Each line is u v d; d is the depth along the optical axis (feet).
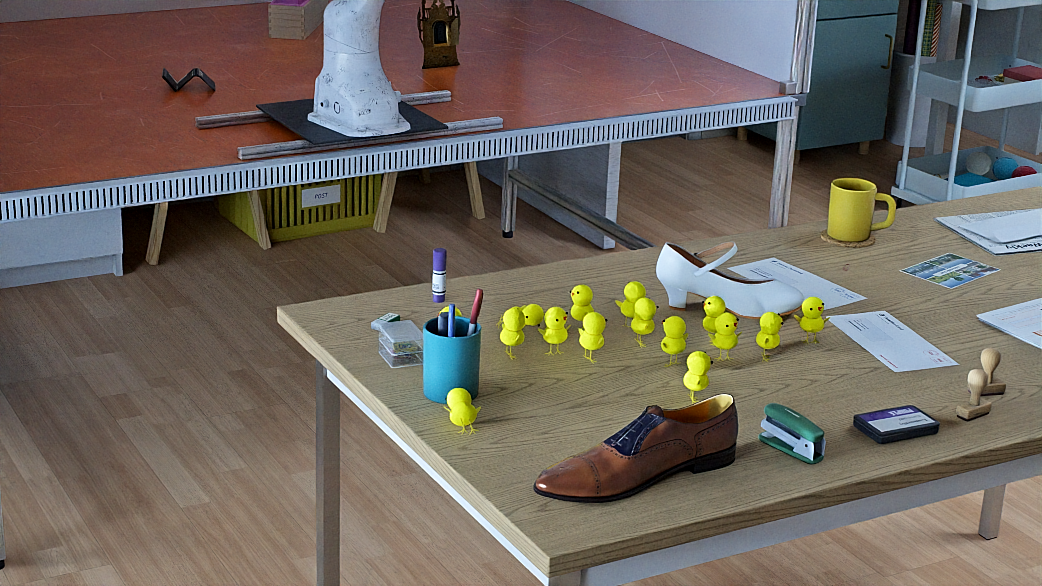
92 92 12.274
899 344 8.718
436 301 9.001
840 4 19.284
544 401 7.934
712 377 8.259
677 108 12.495
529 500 7.048
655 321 8.884
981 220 10.546
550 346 8.435
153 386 13.664
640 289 8.687
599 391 8.060
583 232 17.222
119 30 14.037
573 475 7.016
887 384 8.264
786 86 12.946
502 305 9.005
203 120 11.523
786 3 13.107
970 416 7.903
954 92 17.440
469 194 17.667
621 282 9.382
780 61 13.274
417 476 12.431
